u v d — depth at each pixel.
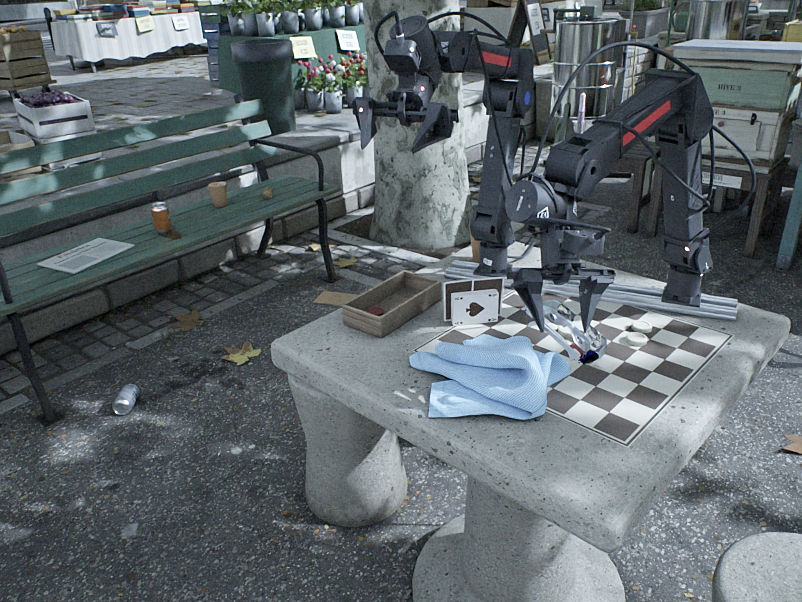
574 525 0.867
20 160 2.480
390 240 3.641
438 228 3.566
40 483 2.025
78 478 2.039
